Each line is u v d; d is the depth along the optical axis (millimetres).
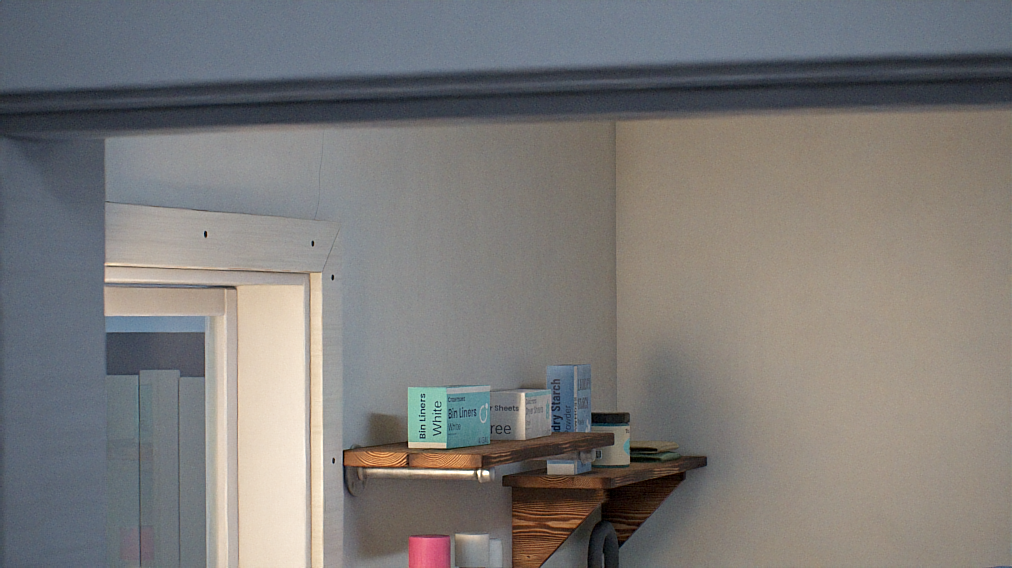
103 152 1371
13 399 1245
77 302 1332
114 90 1178
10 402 1242
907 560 4810
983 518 4762
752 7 1059
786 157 4904
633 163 5009
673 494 4971
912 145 4820
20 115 1237
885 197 4837
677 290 4975
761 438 4912
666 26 1072
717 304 4947
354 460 3633
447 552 3652
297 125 1190
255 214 3353
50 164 1305
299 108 1186
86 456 1339
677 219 4977
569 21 1087
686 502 4961
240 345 3585
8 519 1239
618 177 5019
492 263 4313
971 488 4771
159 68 1153
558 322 4658
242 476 3580
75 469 1327
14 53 1179
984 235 4771
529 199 4505
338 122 1180
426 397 3699
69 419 1322
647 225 4997
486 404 3808
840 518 4856
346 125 1192
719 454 4940
